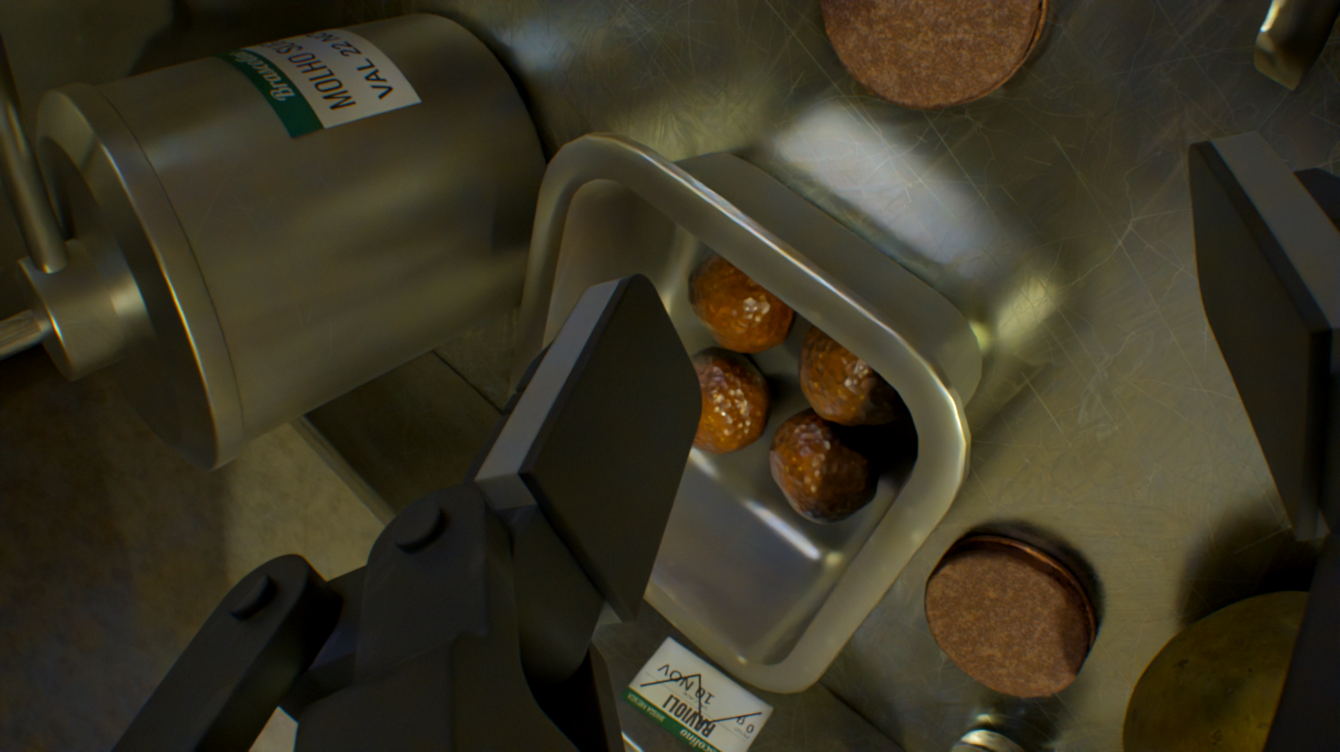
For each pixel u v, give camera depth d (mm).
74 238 267
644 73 305
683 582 335
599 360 90
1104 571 283
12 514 358
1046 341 260
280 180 267
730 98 289
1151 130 214
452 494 75
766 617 333
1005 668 312
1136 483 262
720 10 275
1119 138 220
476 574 65
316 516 417
